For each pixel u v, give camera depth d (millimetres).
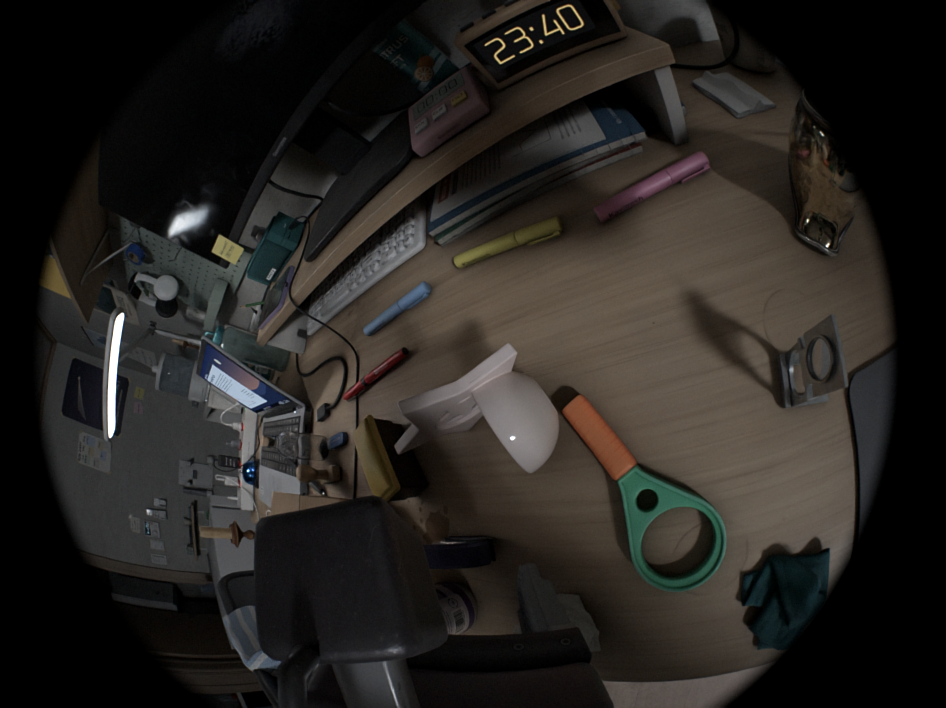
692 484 135
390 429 289
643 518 140
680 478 141
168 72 85
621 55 114
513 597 182
